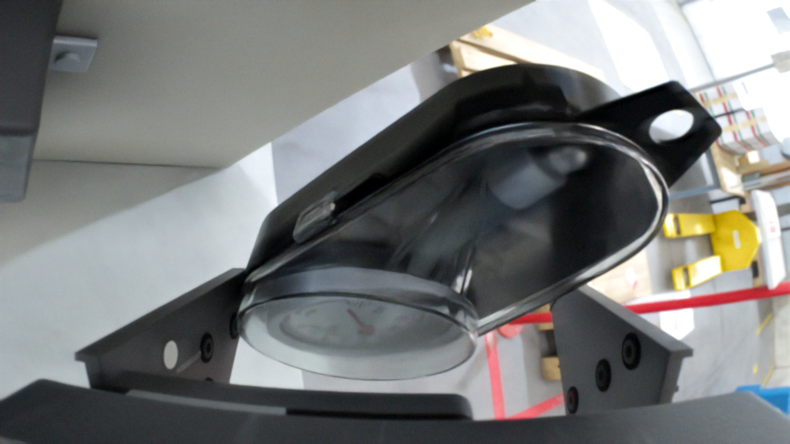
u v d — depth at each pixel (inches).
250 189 11.12
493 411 60.63
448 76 72.87
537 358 68.63
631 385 3.11
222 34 5.17
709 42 228.28
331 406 2.53
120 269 8.91
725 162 108.73
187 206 10.12
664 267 106.47
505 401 62.44
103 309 8.48
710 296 45.26
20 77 3.19
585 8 122.21
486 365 61.92
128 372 2.79
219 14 4.74
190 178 10.31
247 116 7.83
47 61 3.40
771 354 192.47
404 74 67.03
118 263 8.92
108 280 8.71
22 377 7.09
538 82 3.47
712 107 107.09
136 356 3.00
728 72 221.59
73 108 6.38
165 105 6.90
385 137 4.27
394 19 5.32
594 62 111.70
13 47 3.18
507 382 63.56
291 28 5.27
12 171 3.95
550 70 3.61
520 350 66.71
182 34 5.02
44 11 3.38
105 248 8.84
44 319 7.71
